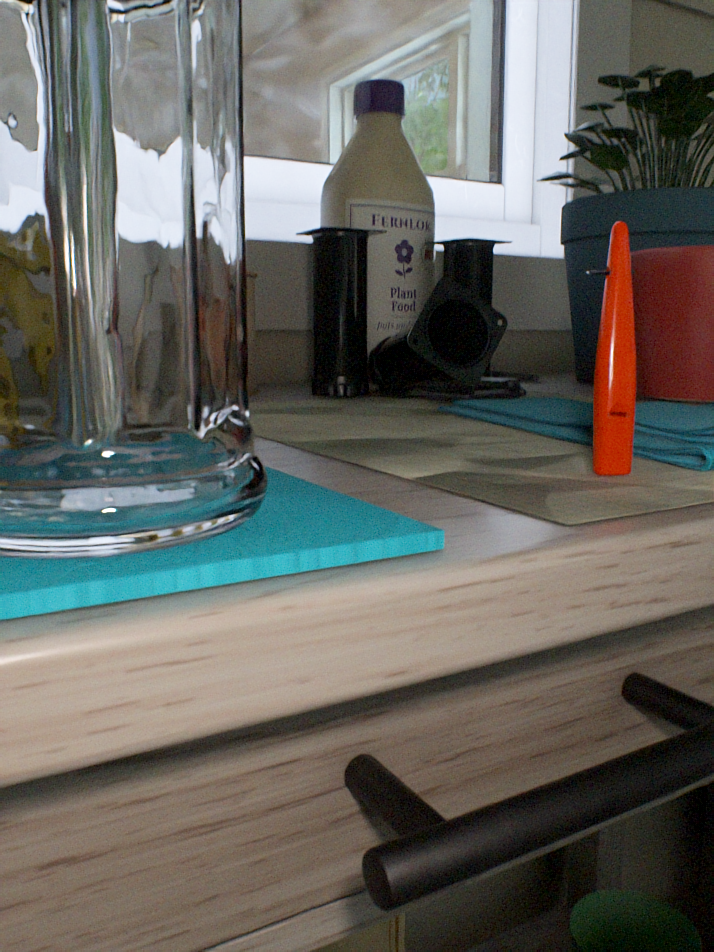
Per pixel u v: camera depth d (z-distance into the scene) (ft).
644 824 3.541
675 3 2.899
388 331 1.998
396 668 0.516
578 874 3.072
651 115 2.280
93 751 0.424
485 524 0.644
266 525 0.576
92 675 0.418
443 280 1.550
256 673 0.466
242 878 0.614
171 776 0.571
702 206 1.966
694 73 3.004
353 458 0.952
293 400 1.738
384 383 1.841
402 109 1.979
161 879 0.580
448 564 0.538
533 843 0.564
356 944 1.690
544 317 2.799
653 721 0.836
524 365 2.803
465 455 0.975
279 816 0.622
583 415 1.194
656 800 0.871
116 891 0.563
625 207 2.028
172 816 0.577
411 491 0.774
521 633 0.566
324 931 0.670
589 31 2.711
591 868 3.008
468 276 1.978
